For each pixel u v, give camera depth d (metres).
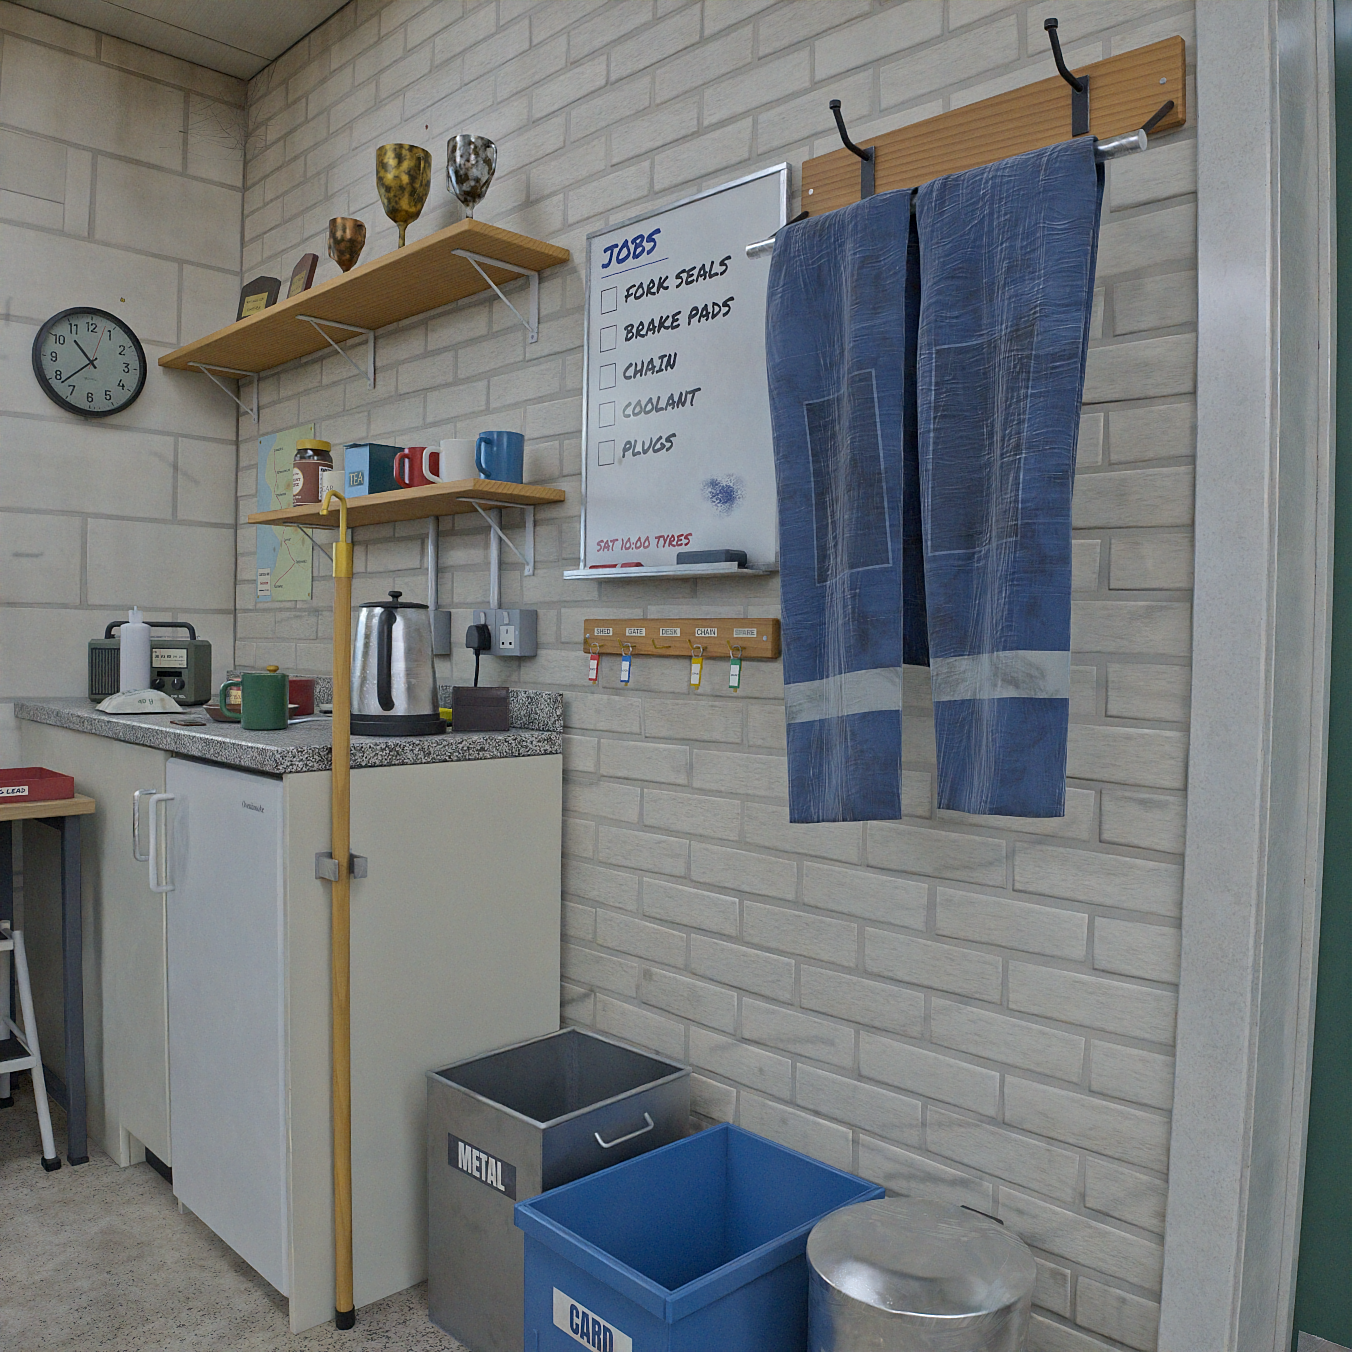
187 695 2.554
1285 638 1.230
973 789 1.285
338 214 2.615
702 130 1.796
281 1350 1.640
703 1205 1.687
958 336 1.299
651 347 1.857
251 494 2.942
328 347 2.646
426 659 1.920
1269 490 1.197
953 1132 1.488
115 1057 2.205
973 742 1.296
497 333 2.182
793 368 1.466
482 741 1.898
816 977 1.647
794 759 1.467
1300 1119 1.313
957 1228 1.280
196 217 2.894
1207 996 1.239
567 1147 1.572
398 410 2.432
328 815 1.703
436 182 2.325
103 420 2.753
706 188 1.787
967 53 1.456
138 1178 2.161
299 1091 1.679
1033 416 1.219
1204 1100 1.241
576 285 2.015
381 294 2.230
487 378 2.206
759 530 1.698
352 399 2.570
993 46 1.429
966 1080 1.473
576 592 2.020
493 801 1.919
